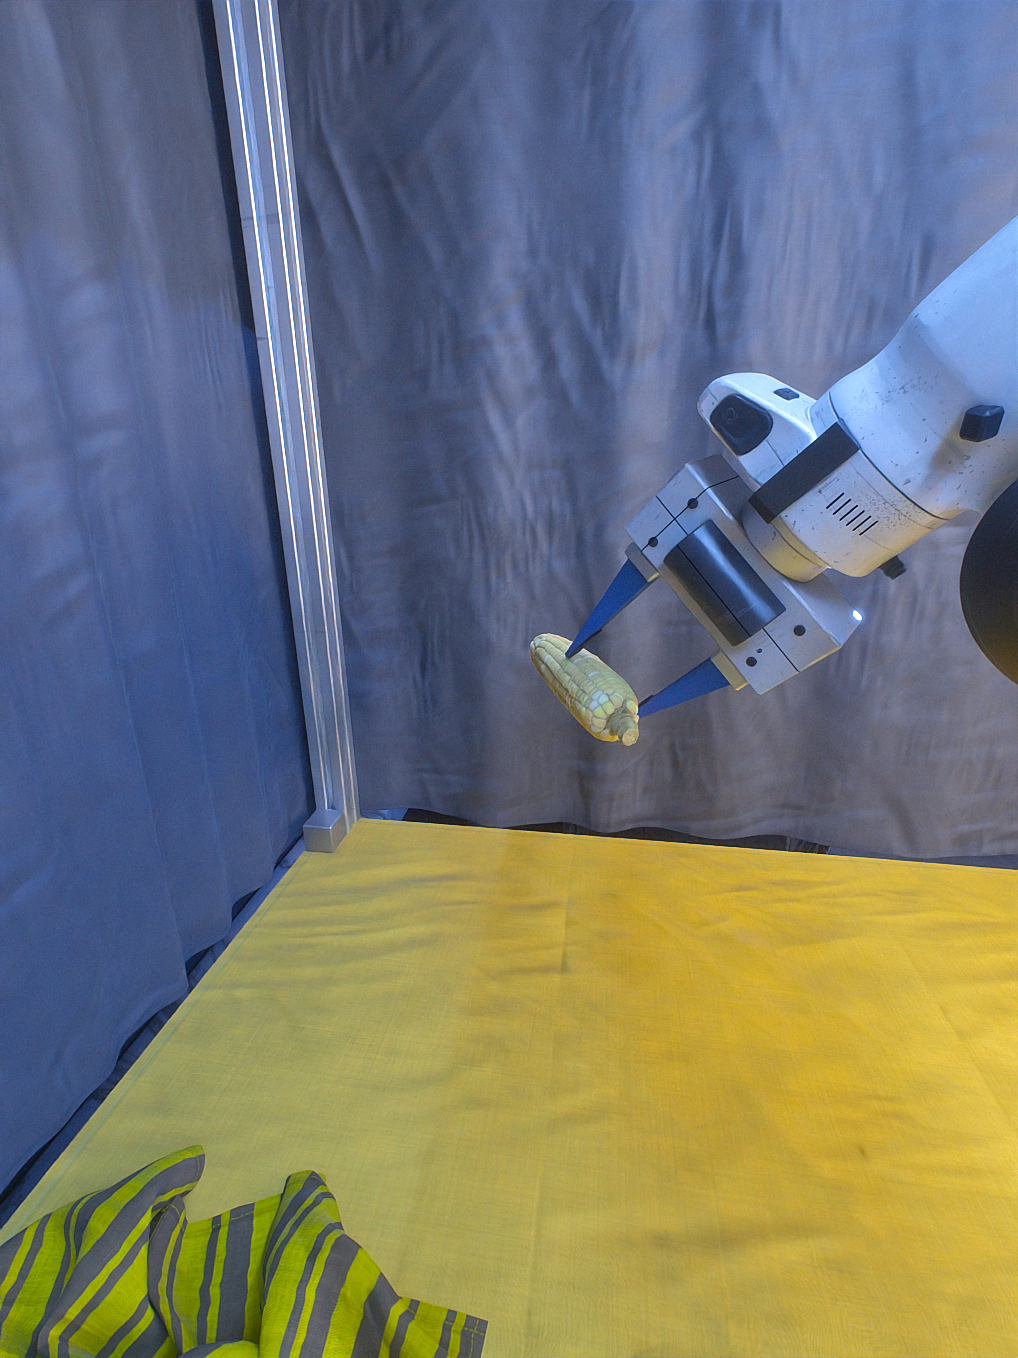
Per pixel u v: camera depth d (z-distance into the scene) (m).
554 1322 0.329
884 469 0.273
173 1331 0.309
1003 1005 0.520
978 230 0.527
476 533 0.665
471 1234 0.366
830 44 0.510
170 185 0.495
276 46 0.537
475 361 0.612
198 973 0.825
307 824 0.722
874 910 0.630
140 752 0.496
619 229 0.564
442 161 0.566
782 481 0.299
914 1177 0.395
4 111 0.365
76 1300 0.312
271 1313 0.298
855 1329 0.326
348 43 0.558
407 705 0.773
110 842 0.461
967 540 0.604
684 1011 0.514
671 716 0.724
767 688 0.367
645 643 0.698
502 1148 0.412
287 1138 0.419
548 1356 0.317
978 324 0.238
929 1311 0.333
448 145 0.561
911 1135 0.420
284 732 0.717
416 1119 0.431
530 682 0.725
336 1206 0.366
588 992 0.533
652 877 0.682
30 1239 0.351
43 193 0.391
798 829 0.748
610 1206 0.380
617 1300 0.338
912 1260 0.354
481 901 0.645
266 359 0.595
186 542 0.539
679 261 0.578
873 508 0.284
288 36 0.561
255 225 0.560
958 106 0.506
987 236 0.528
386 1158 0.407
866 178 0.538
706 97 0.536
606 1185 0.391
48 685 0.407
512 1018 0.509
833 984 0.541
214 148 0.550
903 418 0.265
